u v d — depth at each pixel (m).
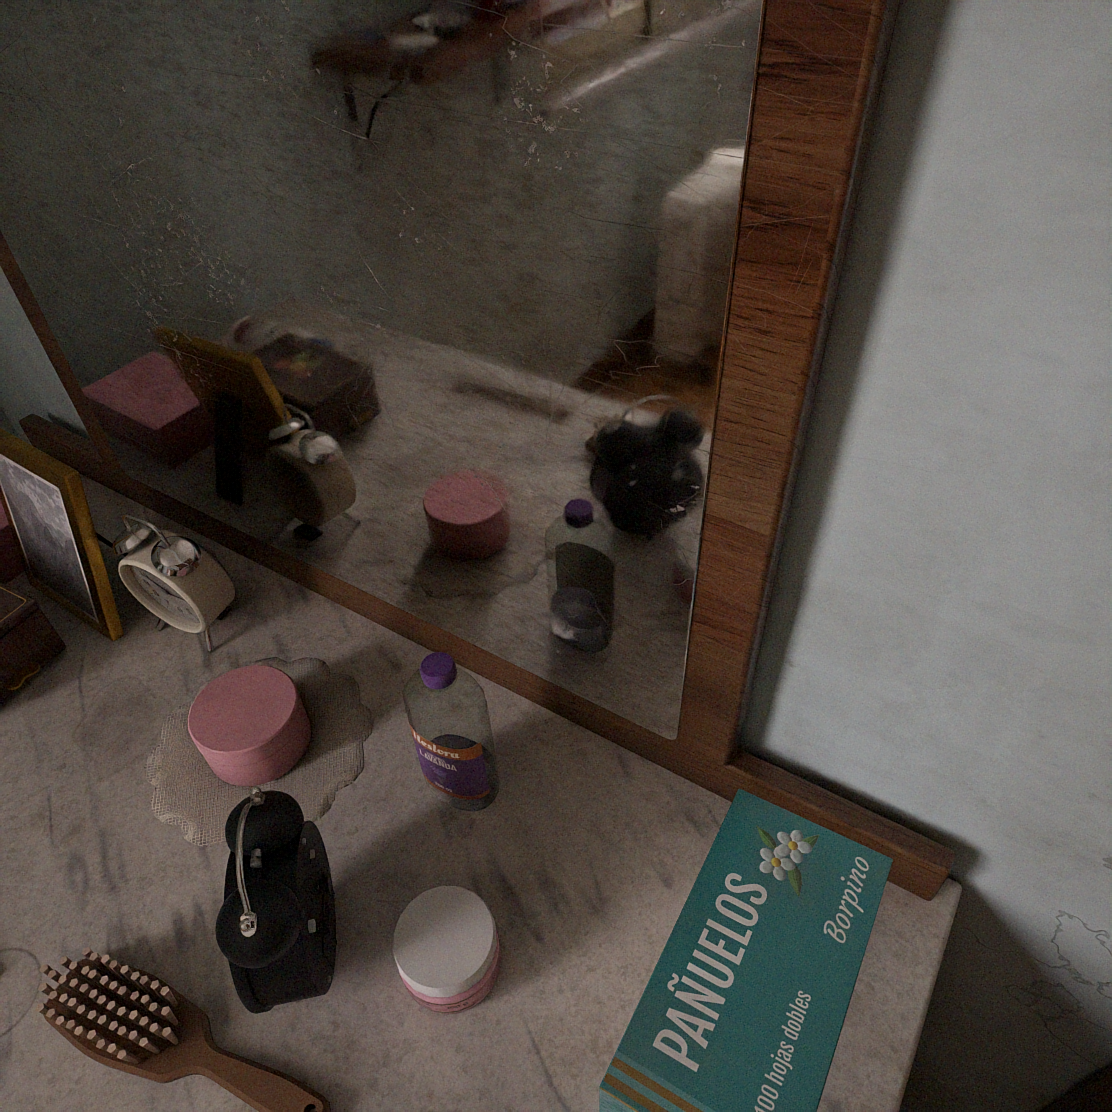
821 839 0.596
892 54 0.336
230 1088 0.542
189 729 0.687
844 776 0.640
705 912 0.561
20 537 0.842
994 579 0.461
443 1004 0.559
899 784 0.611
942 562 0.472
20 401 1.085
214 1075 0.547
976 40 0.318
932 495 0.449
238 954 0.482
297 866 0.531
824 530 0.504
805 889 0.570
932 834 0.626
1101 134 0.315
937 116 0.340
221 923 0.488
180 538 0.753
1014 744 0.527
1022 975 0.675
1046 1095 0.771
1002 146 0.335
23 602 0.768
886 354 0.414
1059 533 0.423
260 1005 0.526
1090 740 0.493
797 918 0.556
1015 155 0.334
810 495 0.493
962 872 0.635
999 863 0.605
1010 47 0.314
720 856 0.589
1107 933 0.589
